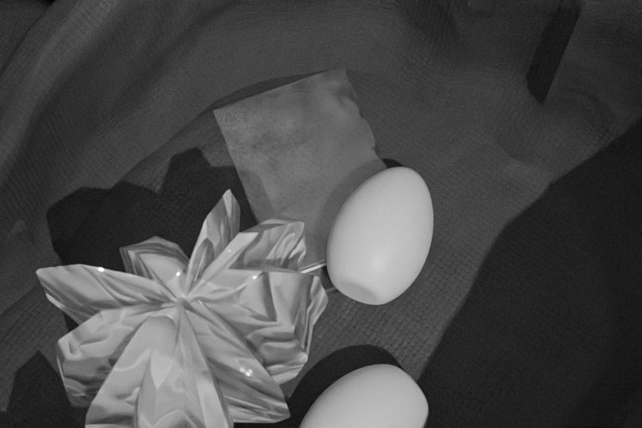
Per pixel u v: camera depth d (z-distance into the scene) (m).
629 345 0.530
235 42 0.581
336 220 0.536
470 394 0.541
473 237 0.565
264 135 0.579
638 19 0.463
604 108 0.529
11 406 0.539
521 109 0.569
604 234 0.555
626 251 0.541
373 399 0.501
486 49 0.548
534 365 0.545
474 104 0.581
